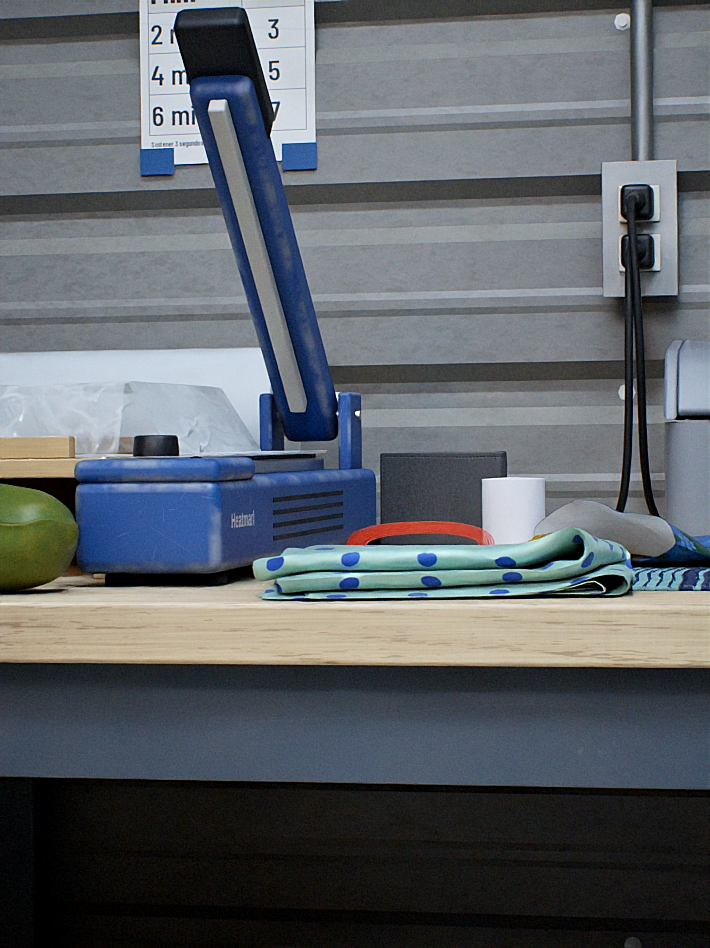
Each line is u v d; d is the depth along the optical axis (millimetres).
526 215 2038
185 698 1337
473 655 1254
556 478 2016
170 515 1423
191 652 1286
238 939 2102
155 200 2098
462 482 1917
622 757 1286
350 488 1760
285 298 1722
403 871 2050
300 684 1323
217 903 2086
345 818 2060
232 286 2074
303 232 2077
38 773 1356
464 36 2047
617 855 2009
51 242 2124
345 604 1269
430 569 1320
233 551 1445
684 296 1990
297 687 1324
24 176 2114
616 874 2012
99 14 2098
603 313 2006
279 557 1339
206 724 1335
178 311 2082
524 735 1297
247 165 1631
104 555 1432
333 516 1703
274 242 1682
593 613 1240
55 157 2109
